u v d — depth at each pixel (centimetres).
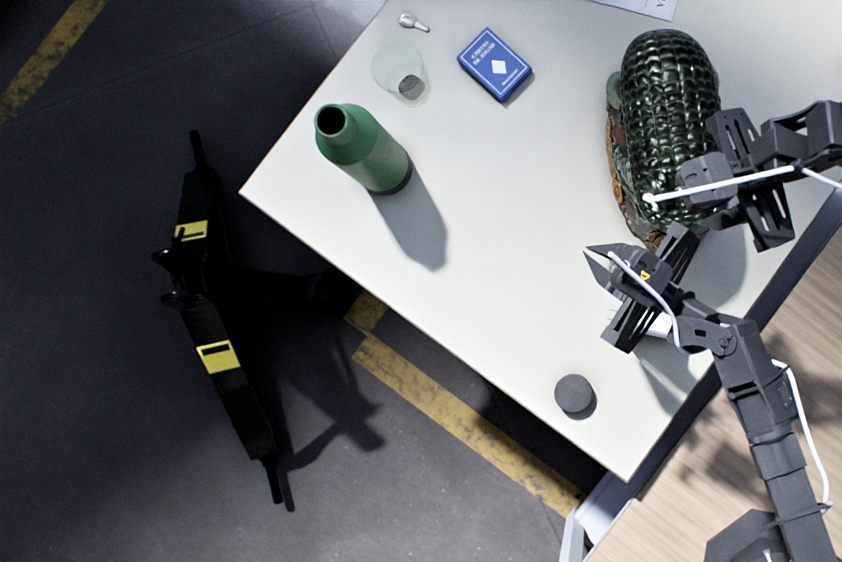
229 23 190.7
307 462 181.7
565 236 111.5
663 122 94.7
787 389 78.0
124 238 186.2
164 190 187.2
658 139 94.8
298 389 183.2
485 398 183.0
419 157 112.5
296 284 171.8
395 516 180.7
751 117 112.9
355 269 111.1
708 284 110.9
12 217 186.7
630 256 73.3
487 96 113.2
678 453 116.3
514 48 113.8
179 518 180.6
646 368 109.9
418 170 112.3
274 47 190.2
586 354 110.1
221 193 183.8
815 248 170.8
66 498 181.0
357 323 184.4
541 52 113.8
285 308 174.8
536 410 109.4
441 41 113.9
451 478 181.4
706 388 168.2
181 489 181.2
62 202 187.0
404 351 183.9
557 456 181.8
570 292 110.8
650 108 95.1
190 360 183.7
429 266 111.1
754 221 76.2
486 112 113.0
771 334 117.8
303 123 112.9
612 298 110.7
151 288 185.2
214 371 151.1
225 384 154.5
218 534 180.3
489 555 179.9
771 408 74.2
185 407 182.8
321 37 190.4
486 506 180.9
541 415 109.4
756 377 74.2
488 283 110.9
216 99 189.1
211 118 188.7
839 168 112.3
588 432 109.2
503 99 112.4
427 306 110.7
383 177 103.5
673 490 115.8
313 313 184.7
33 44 190.4
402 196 112.0
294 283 171.0
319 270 185.5
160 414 182.7
